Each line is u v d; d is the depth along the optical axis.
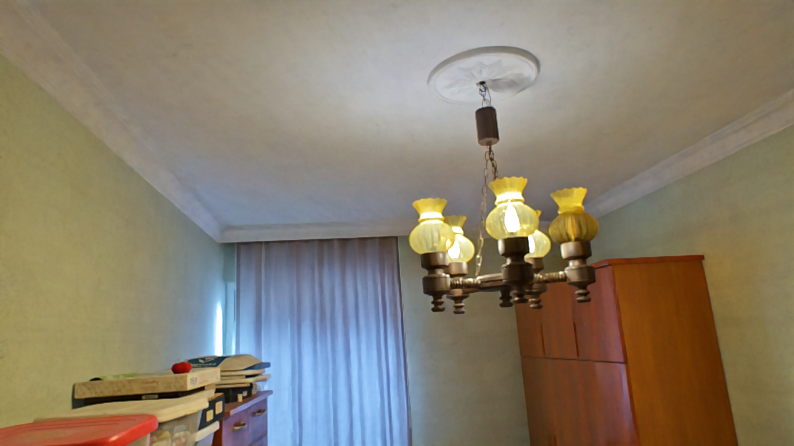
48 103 1.609
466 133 2.394
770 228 2.399
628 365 2.662
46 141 1.590
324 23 1.507
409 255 4.331
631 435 2.621
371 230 4.080
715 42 1.743
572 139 2.554
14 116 1.431
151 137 2.220
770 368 2.426
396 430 3.873
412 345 4.167
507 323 4.294
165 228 2.711
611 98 2.122
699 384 2.681
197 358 2.571
